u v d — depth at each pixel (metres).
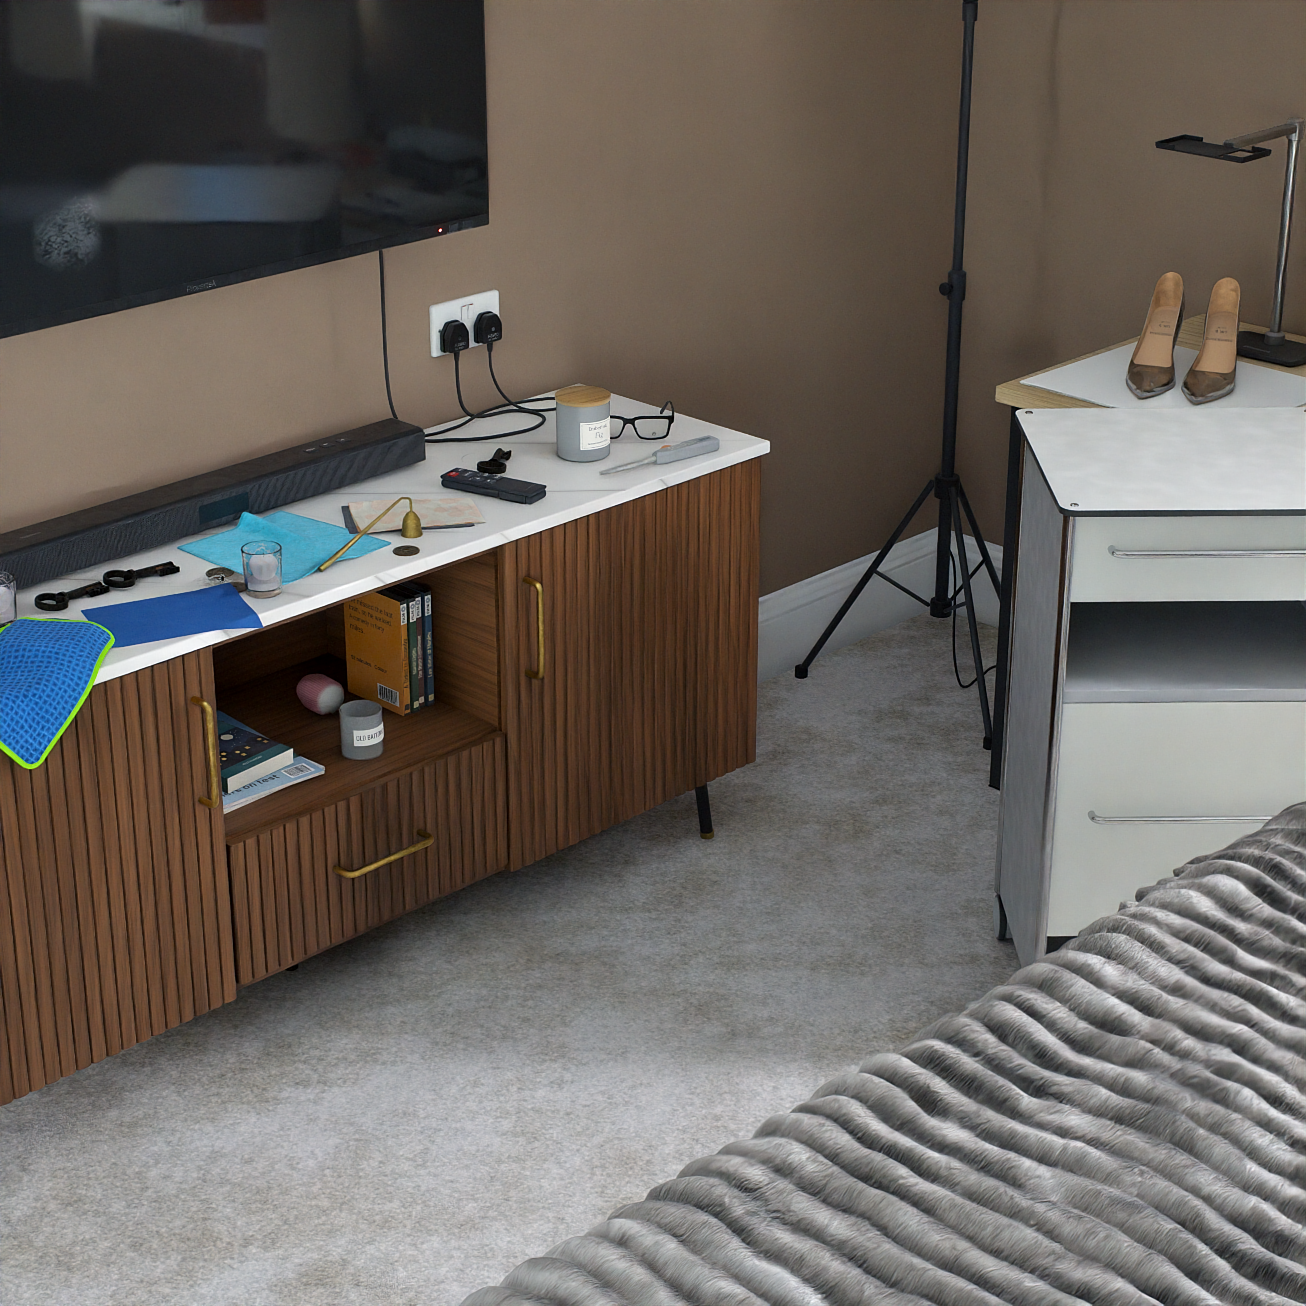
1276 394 4.313
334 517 3.869
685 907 4.260
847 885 4.331
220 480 3.833
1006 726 4.008
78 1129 3.667
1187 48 4.669
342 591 3.619
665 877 4.355
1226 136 4.663
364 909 3.834
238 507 3.826
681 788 4.290
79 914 3.451
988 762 4.763
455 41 3.945
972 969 4.079
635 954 4.120
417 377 4.241
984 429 5.246
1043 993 2.573
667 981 4.043
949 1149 2.336
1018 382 4.387
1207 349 4.382
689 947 4.140
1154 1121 2.374
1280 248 4.484
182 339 3.881
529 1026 3.921
